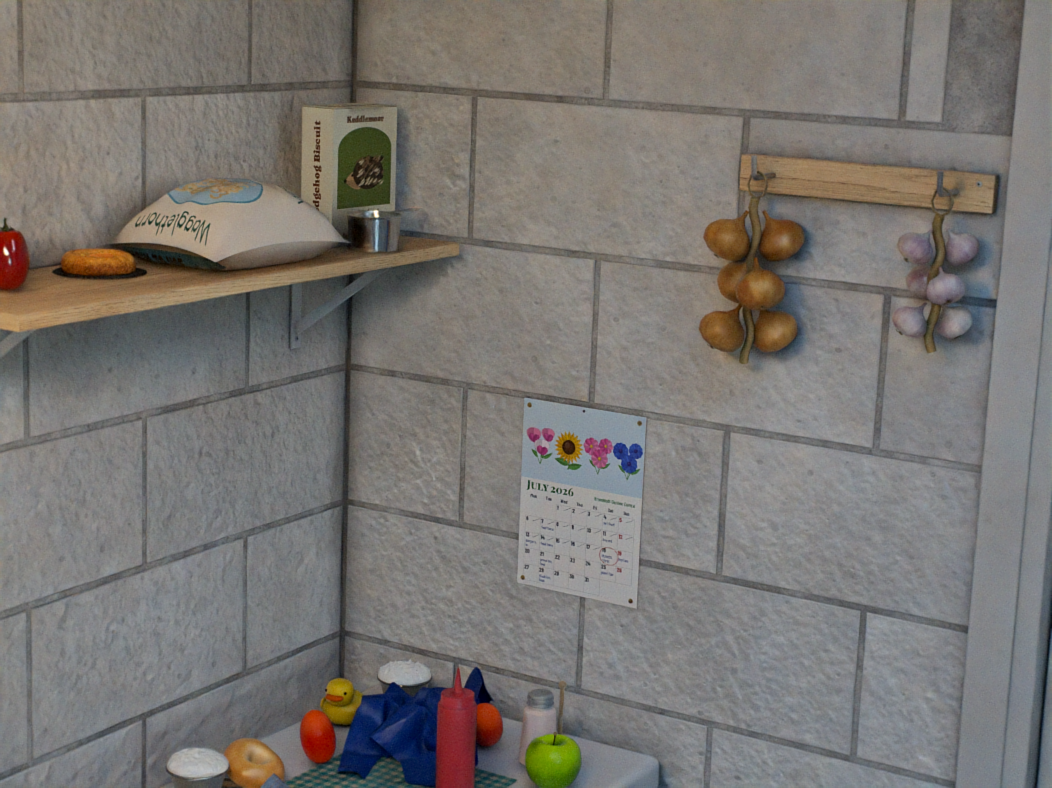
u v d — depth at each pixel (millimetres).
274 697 3202
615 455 3002
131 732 2919
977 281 2670
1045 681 2749
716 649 2966
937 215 2606
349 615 3321
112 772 2896
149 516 2884
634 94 2892
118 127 2718
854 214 2745
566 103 2955
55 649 2759
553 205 2992
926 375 2728
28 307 2330
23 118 2569
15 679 2701
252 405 3048
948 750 2799
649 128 2888
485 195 3052
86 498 2767
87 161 2677
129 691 2902
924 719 2810
